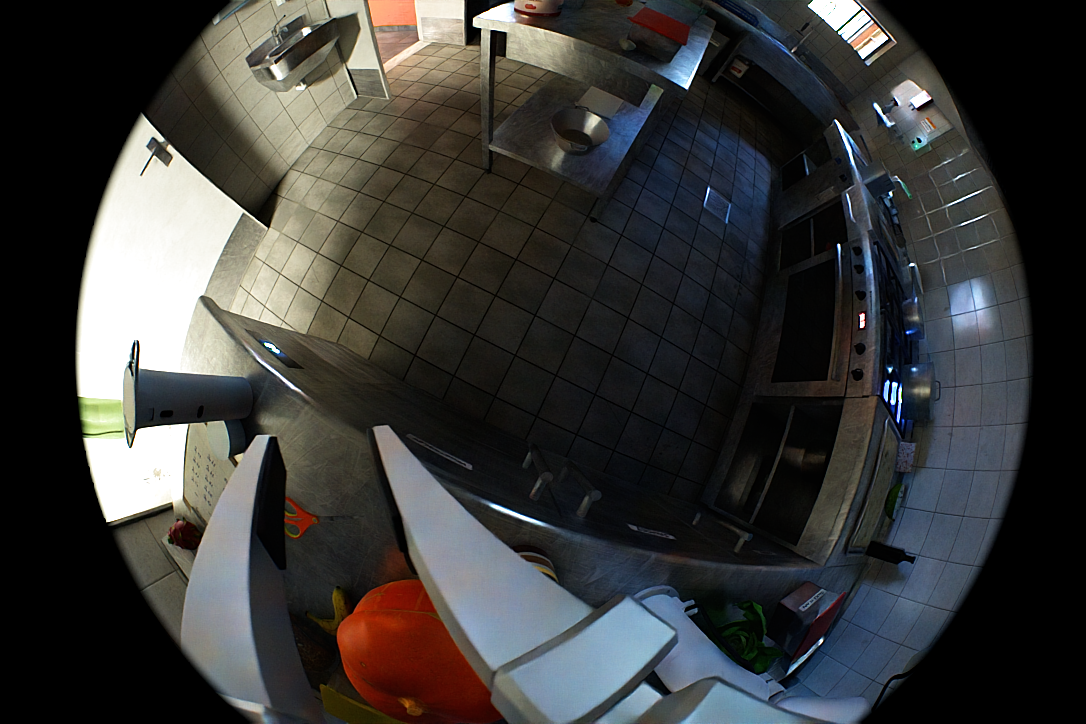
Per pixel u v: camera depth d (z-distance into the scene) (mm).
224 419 239
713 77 1783
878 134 899
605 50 509
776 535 803
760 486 1262
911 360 719
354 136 1228
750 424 1276
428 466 379
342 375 609
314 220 1155
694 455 1391
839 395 764
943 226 462
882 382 606
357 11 501
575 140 1170
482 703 146
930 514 334
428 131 1314
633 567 386
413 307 1225
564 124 1139
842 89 1097
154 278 349
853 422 660
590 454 1298
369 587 308
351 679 134
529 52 633
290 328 1093
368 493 332
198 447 250
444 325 1243
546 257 1353
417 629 189
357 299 1178
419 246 1253
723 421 1441
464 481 395
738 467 1243
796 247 1502
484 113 926
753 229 1644
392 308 1206
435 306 1243
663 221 1496
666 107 639
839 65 855
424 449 454
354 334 1162
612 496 759
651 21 436
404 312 1215
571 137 1194
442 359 1227
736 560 454
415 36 1379
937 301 583
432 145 1310
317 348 681
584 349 1340
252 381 306
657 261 1458
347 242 1187
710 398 1437
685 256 1496
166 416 117
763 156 1824
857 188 791
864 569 542
